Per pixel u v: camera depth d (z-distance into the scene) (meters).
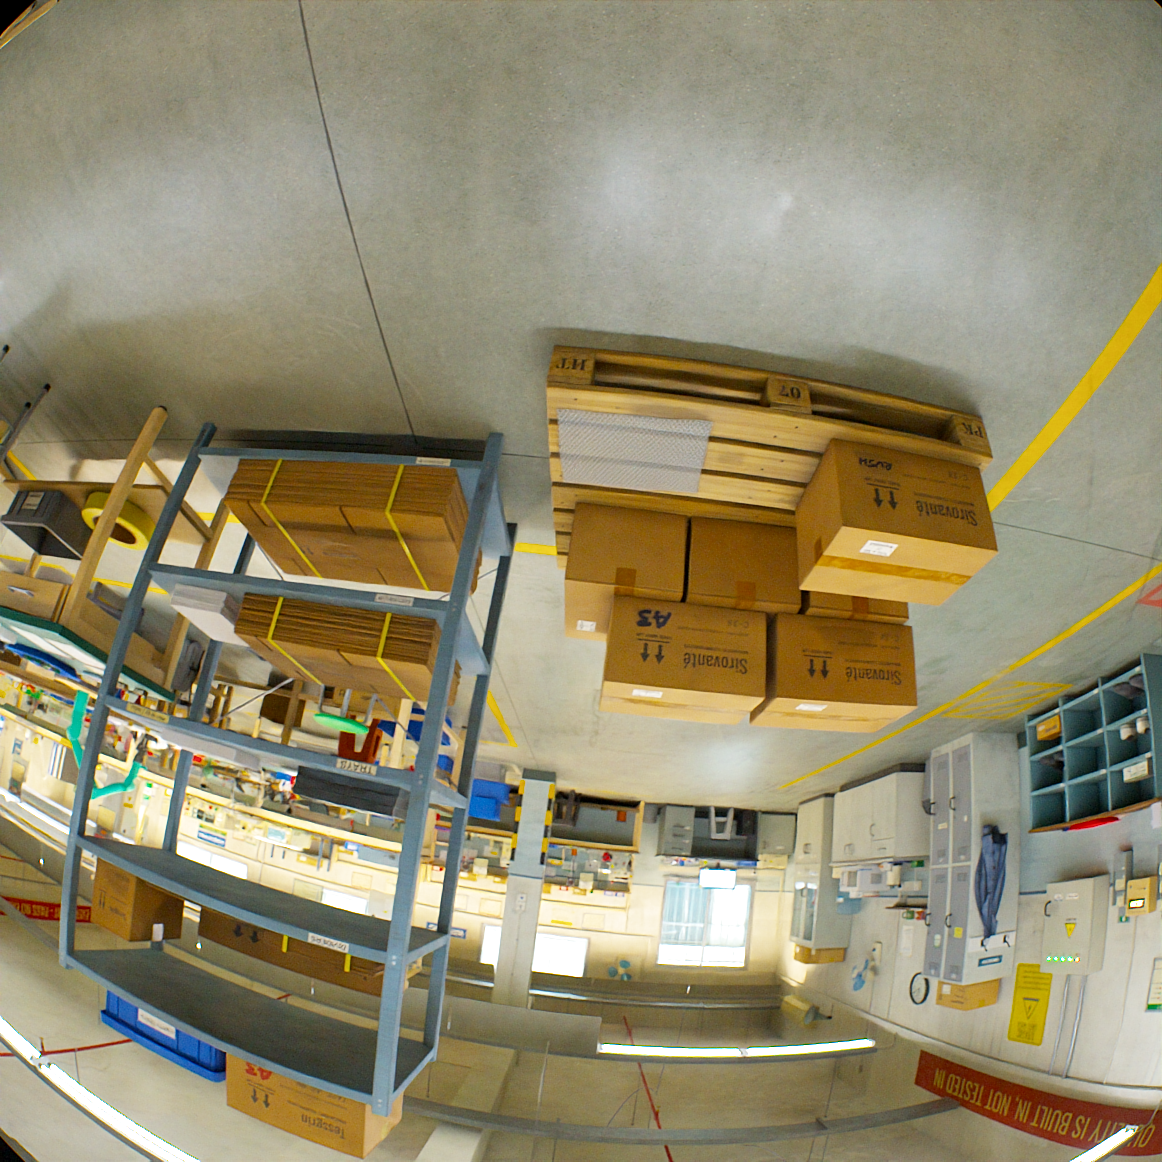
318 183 0.894
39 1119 0.969
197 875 1.232
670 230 0.968
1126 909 2.058
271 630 1.351
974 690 2.939
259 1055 0.892
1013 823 3.443
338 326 1.239
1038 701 3.045
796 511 1.458
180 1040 0.937
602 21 0.618
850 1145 3.087
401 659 1.343
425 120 0.788
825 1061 5.273
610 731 4.449
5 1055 1.169
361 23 0.604
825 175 0.809
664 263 1.037
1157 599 1.801
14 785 3.616
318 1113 0.886
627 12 0.600
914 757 4.535
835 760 4.767
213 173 0.838
